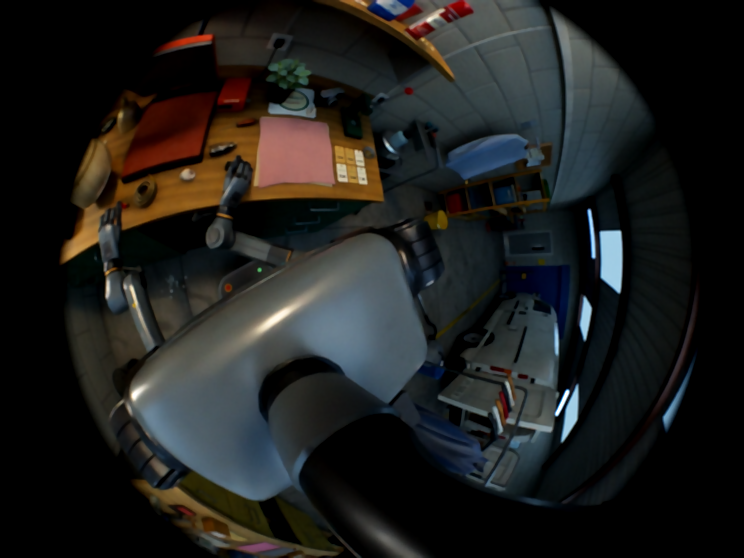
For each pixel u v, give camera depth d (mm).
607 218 1617
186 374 55
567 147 841
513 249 6065
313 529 705
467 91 612
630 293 980
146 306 176
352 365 130
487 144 953
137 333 467
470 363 2498
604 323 1911
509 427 2187
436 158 1022
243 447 67
